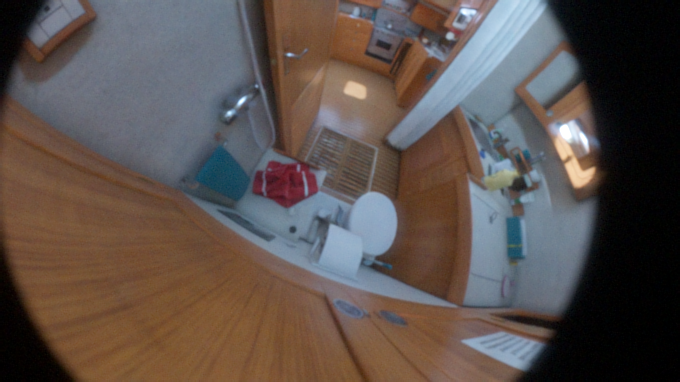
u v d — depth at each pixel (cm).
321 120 155.0
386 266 54.9
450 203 40.1
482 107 49.8
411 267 45.7
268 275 15.8
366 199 68.9
